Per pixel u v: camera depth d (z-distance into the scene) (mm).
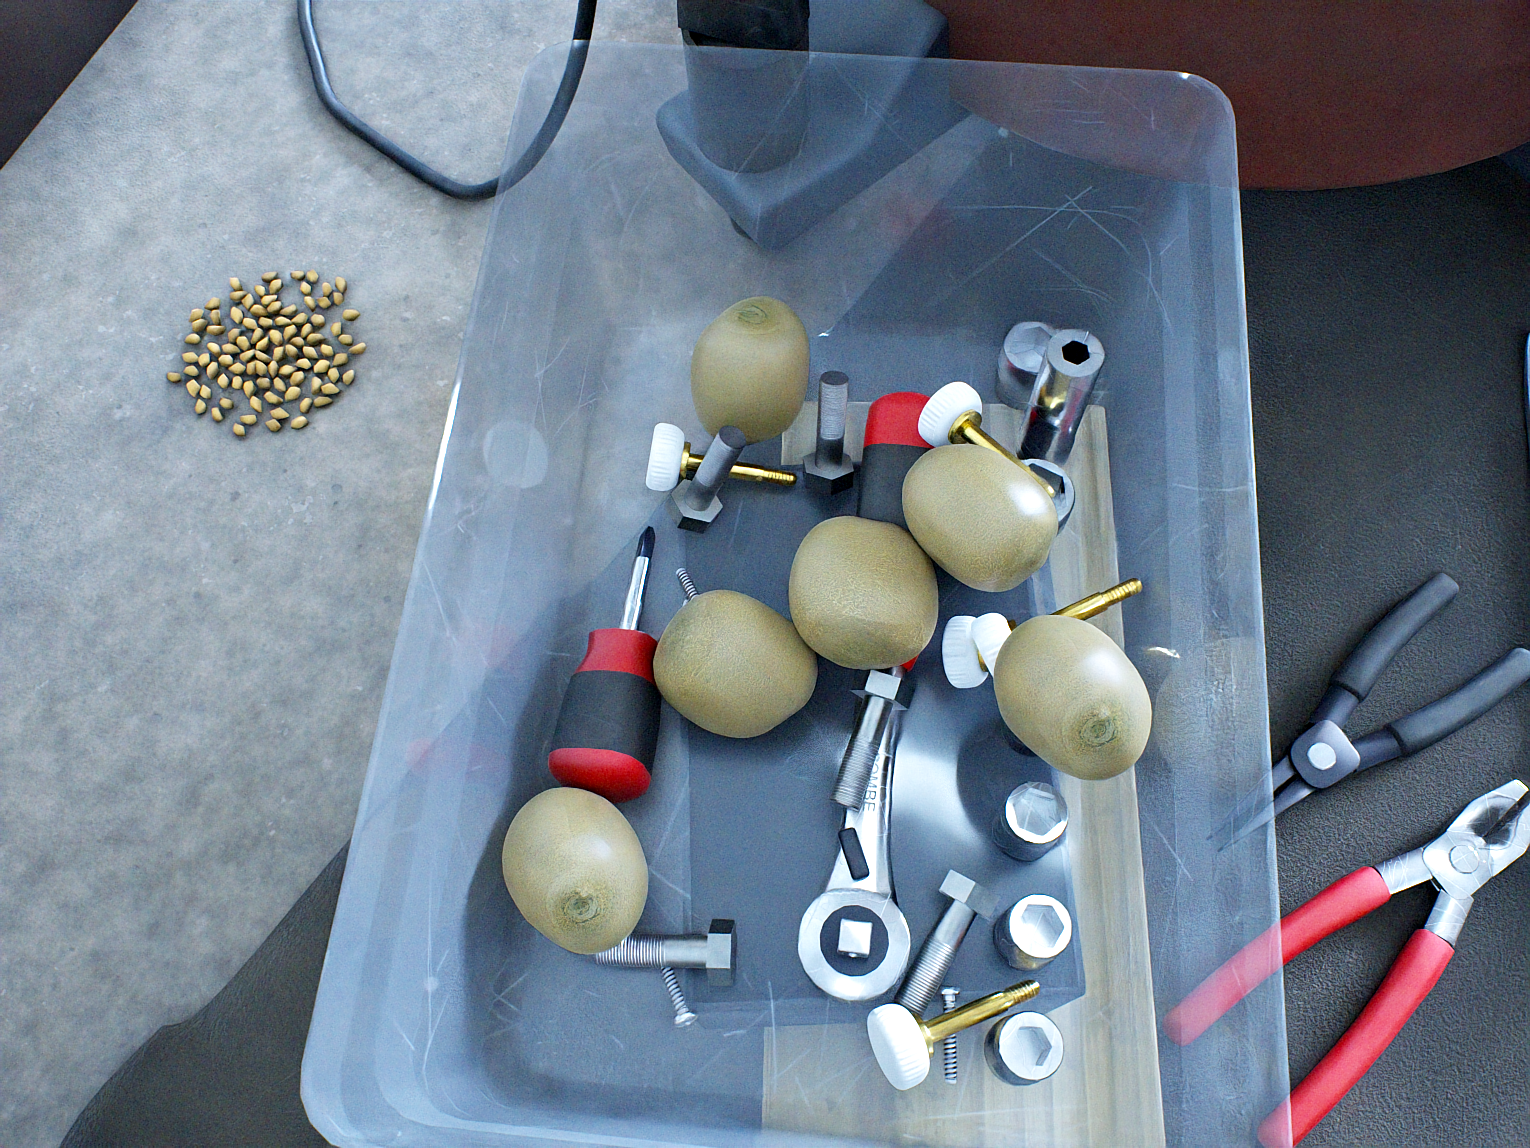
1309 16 458
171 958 526
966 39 546
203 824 548
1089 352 411
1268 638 562
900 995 389
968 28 540
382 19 735
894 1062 370
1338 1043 487
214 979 522
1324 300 632
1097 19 488
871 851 402
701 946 390
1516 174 660
